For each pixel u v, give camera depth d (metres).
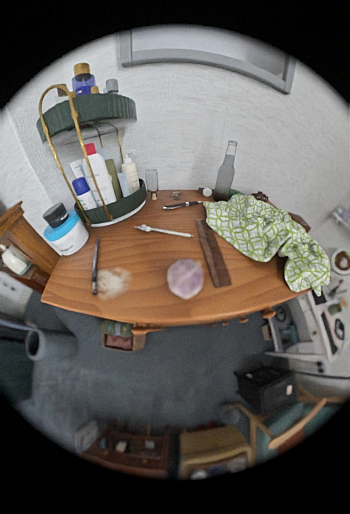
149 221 0.279
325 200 0.376
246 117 0.198
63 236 0.174
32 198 0.159
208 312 0.150
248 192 0.434
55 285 0.159
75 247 0.208
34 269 0.281
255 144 0.267
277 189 0.400
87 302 0.149
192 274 0.143
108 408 0.438
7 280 0.647
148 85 0.134
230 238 0.236
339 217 0.349
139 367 0.768
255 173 0.359
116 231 0.257
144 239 0.239
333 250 0.458
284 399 0.247
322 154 0.196
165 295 0.166
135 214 0.302
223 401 0.537
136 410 0.477
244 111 0.184
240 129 0.235
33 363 0.452
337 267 0.381
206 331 1.011
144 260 0.206
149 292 0.168
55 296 0.145
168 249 0.223
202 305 0.157
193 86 0.141
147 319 0.144
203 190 0.364
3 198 0.112
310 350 0.481
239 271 0.192
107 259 0.205
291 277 0.168
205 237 0.239
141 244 0.230
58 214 0.157
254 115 0.186
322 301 0.425
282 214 0.269
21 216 0.177
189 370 0.768
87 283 0.170
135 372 0.731
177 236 0.246
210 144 0.291
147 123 0.230
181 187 0.428
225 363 0.788
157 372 0.750
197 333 1.002
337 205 0.373
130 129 0.238
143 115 0.208
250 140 0.259
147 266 0.198
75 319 0.976
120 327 0.679
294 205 0.455
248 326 1.005
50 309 0.975
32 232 0.228
